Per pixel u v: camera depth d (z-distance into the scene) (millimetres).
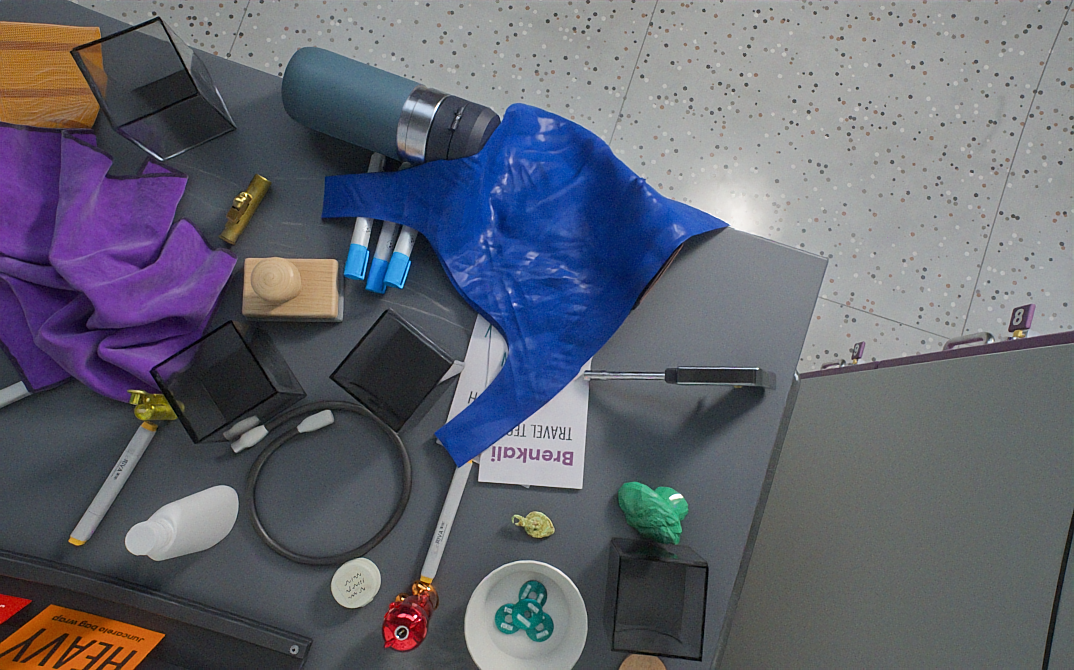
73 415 671
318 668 652
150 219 676
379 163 688
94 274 630
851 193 1645
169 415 653
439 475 673
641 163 1642
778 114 1661
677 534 641
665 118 1654
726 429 684
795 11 1688
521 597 657
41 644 612
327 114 642
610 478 676
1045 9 1699
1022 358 725
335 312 666
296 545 663
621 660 659
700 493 677
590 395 684
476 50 1661
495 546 667
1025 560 636
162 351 668
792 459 1235
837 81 1673
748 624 1194
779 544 1172
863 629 847
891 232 1638
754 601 1200
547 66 1661
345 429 675
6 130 649
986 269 1634
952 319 1620
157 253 674
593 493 674
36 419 670
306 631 656
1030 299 1629
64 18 710
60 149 685
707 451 681
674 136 1650
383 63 1652
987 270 1634
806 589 1025
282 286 620
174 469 668
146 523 536
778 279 700
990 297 1627
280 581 660
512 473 670
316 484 669
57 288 672
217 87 707
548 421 676
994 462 713
